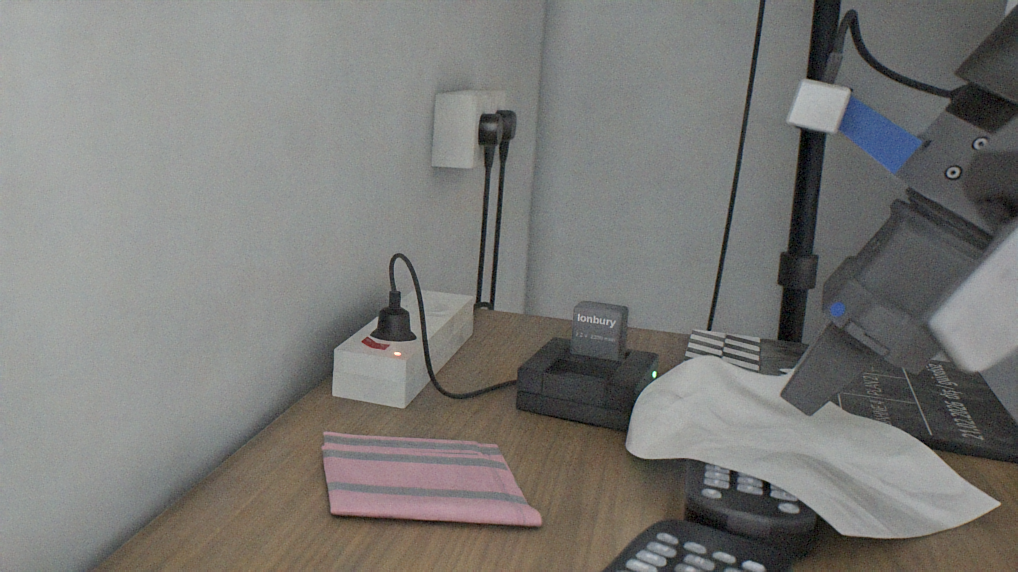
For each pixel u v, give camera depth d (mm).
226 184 637
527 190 1682
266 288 712
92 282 506
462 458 636
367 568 508
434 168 1112
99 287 513
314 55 754
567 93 1688
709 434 613
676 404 637
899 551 527
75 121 480
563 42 1678
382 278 971
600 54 1654
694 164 1614
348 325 889
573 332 764
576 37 1667
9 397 454
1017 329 296
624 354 764
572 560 518
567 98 1689
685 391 644
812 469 566
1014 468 636
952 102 526
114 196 518
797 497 522
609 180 1679
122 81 515
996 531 551
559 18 1675
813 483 546
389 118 943
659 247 1659
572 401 711
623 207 1675
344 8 803
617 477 620
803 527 504
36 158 455
